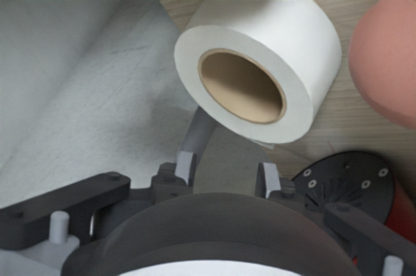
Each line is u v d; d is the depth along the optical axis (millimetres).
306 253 142
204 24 386
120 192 243
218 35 385
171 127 929
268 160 771
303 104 391
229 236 139
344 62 414
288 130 415
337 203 248
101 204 234
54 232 211
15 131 1163
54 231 211
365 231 230
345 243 244
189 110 932
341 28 396
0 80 1148
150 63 1087
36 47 1193
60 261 201
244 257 131
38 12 1197
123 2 1315
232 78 438
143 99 1024
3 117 1150
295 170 520
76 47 1246
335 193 451
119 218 246
